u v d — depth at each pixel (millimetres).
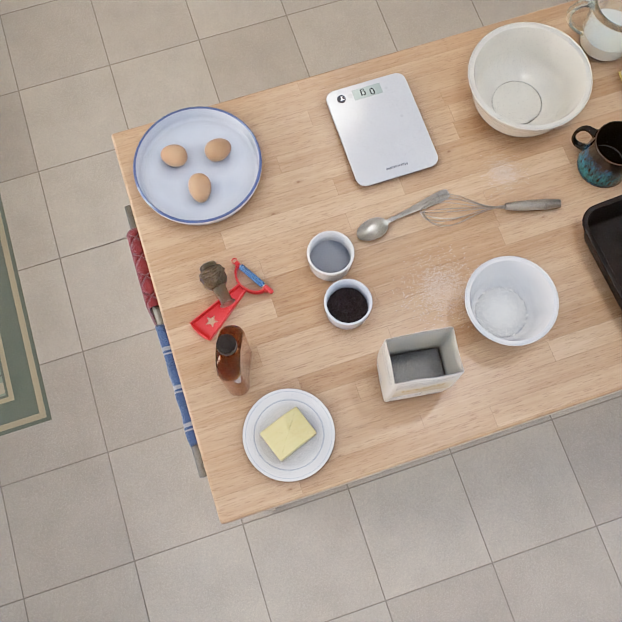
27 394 2212
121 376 2232
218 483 1254
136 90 2509
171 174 1407
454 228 1382
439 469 2150
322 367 1310
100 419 2196
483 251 1369
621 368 1306
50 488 2141
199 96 2501
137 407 2206
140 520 2114
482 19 2581
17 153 2445
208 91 2506
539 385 1298
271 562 2080
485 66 1427
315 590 2059
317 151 1429
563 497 2126
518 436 2175
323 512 2118
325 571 2073
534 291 1293
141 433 2184
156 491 2137
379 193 1403
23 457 2166
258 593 2058
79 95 2505
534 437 2174
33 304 2298
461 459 2157
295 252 1371
